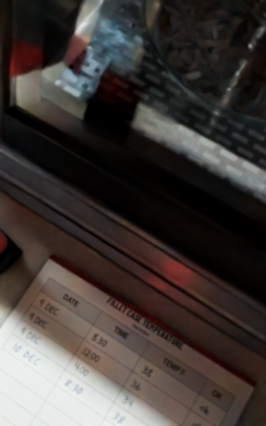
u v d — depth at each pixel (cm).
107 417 38.9
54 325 41.2
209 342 41.1
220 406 39.0
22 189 47.3
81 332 40.9
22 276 43.1
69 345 40.6
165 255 45.5
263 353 42.7
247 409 39.5
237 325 43.1
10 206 45.1
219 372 39.8
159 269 45.1
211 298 44.2
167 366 40.0
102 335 40.8
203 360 40.1
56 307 41.6
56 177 48.1
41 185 47.9
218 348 41.0
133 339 40.7
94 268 43.2
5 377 39.9
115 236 46.2
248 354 40.8
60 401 39.3
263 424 39.1
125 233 46.2
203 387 39.5
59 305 41.7
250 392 39.3
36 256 43.6
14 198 47.5
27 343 40.7
